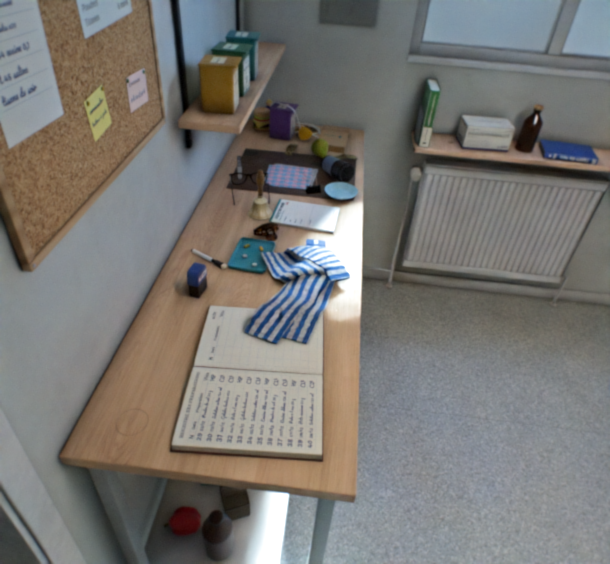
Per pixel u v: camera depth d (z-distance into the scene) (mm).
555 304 2689
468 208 2357
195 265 1233
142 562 1287
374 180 2417
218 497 1520
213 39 1607
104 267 1007
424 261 2584
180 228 1483
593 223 2436
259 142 2047
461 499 1791
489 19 1979
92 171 886
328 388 1056
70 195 821
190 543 1409
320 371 1074
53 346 847
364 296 2662
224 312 1201
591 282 2659
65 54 761
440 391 2179
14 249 713
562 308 2681
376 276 2780
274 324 1159
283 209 1611
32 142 704
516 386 2227
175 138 1348
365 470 1859
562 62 2029
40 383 820
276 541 1428
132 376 1050
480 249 2497
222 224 1538
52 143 753
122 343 1122
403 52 2038
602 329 2566
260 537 1434
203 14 1472
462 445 1969
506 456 1942
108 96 914
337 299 1288
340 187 1757
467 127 2046
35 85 696
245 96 1483
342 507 1742
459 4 1957
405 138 2267
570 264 2601
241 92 1461
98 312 1003
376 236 2622
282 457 918
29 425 801
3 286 698
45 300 807
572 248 2434
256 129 2136
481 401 2149
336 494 876
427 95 2011
